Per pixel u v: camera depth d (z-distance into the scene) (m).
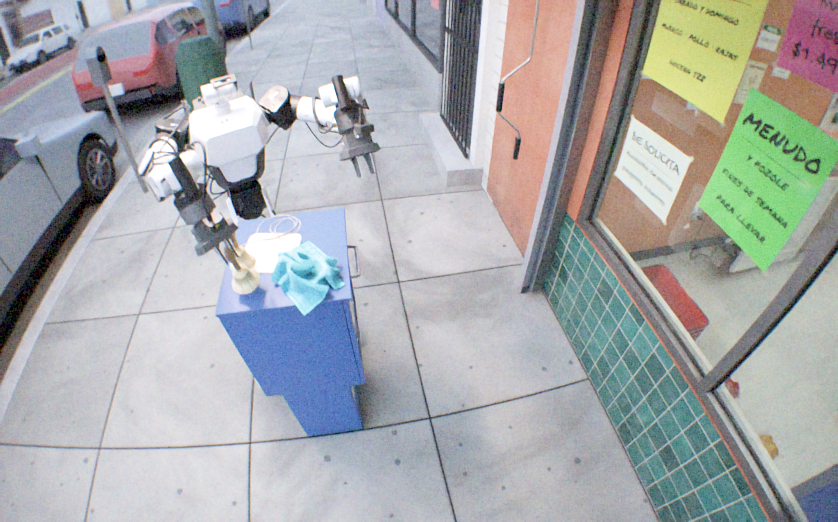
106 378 1.695
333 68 5.983
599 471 1.533
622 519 1.354
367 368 1.935
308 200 3.047
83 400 1.565
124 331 1.951
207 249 0.834
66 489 1.194
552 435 1.680
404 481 1.504
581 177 1.806
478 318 2.218
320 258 1.050
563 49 1.750
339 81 0.994
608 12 1.320
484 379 1.914
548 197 1.963
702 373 1.188
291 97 1.301
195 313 2.116
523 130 2.364
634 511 1.376
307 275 1.054
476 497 1.459
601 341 1.785
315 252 1.134
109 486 1.270
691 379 1.206
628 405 1.583
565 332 2.157
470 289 2.388
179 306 2.144
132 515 1.202
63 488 1.192
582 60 1.490
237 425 1.626
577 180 1.845
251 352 1.089
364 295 2.315
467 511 1.412
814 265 0.731
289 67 6.111
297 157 3.597
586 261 1.859
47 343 1.785
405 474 1.528
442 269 2.512
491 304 2.301
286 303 0.986
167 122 1.102
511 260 2.600
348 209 2.969
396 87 5.213
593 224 1.833
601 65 1.475
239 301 0.979
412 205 3.036
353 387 1.556
